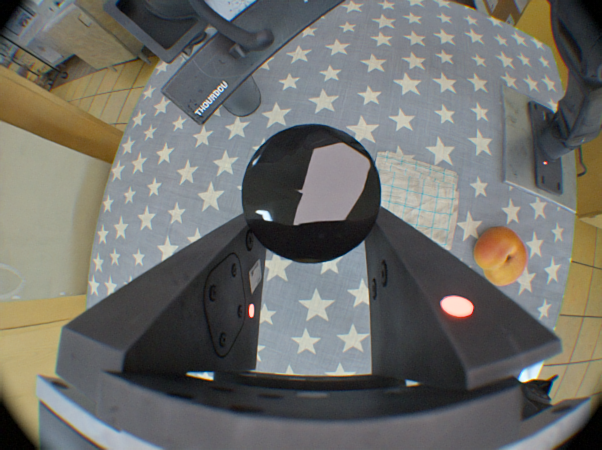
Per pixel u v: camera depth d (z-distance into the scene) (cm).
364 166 8.2
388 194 35.8
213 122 44.3
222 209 41.5
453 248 34.2
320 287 37.1
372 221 8.2
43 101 45.8
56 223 46.2
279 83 42.9
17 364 37.8
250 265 9.0
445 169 35.4
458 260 5.0
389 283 6.4
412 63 39.0
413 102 38.1
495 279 27.7
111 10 9.3
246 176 8.8
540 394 16.7
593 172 62.5
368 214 8.1
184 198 43.2
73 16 72.4
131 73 150.7
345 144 8.3
